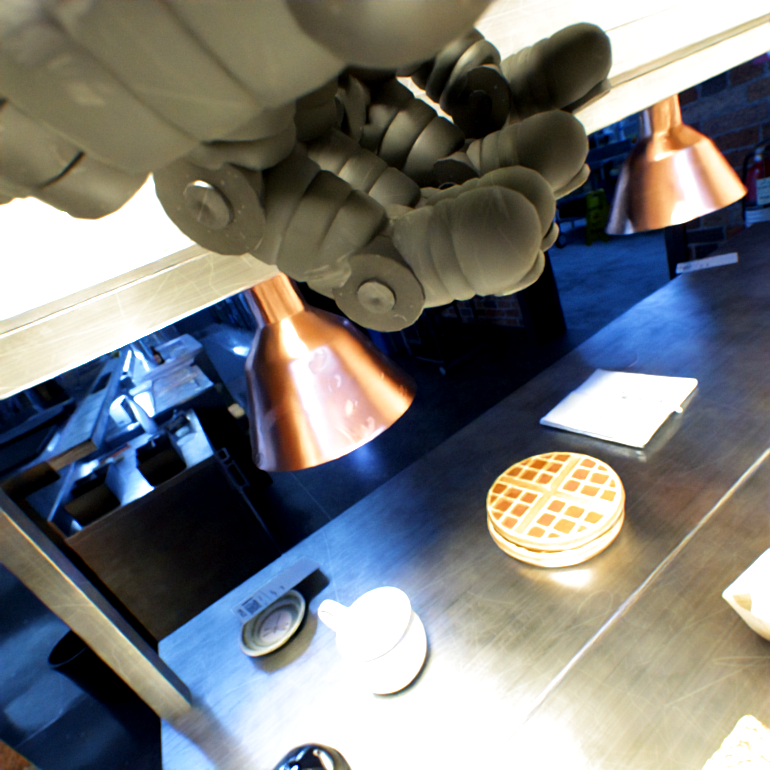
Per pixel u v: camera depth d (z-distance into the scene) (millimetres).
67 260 186
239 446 2736
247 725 504
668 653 411
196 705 553
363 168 74
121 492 1731
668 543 507
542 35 297
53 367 284
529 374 3058
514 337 3596
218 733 509
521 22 287
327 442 348
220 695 553
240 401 5101
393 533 697
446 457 828
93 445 1532
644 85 502
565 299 4080
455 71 83
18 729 1949
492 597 531
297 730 477
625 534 538
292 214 60
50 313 271
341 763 413
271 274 340
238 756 477
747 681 373
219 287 324
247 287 334
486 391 3075
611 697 397
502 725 410
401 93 81
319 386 349
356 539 717
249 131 52
